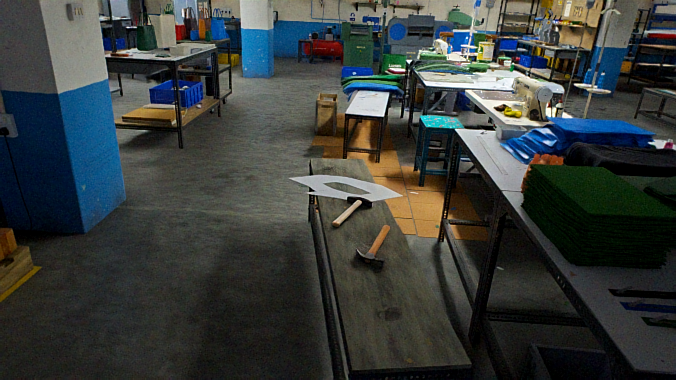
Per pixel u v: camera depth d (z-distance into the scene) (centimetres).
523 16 1115.6
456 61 602.7
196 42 543.8
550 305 237.0
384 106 454.6
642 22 1074.8
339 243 194.6
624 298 114.7
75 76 263.9
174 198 338.8
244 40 832.5
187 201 335.0
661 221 122.0
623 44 802.4
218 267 255.8
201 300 227.5
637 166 168.5
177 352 193.9
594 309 109.9
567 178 145.6
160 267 253.1
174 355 192.2
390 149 475.9
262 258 266.7
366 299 158.8
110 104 304.0
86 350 192.6
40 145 262.0
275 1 1131.0
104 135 299.0
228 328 209.3
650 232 122.5
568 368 178.2
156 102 502.6
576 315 202.8
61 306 218.4
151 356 191.1
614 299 114.1
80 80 269.0
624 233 123.8
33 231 283.7
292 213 324.4
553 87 407.6
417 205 346.3
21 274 237.0
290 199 346.8
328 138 503.2
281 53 1179.3
